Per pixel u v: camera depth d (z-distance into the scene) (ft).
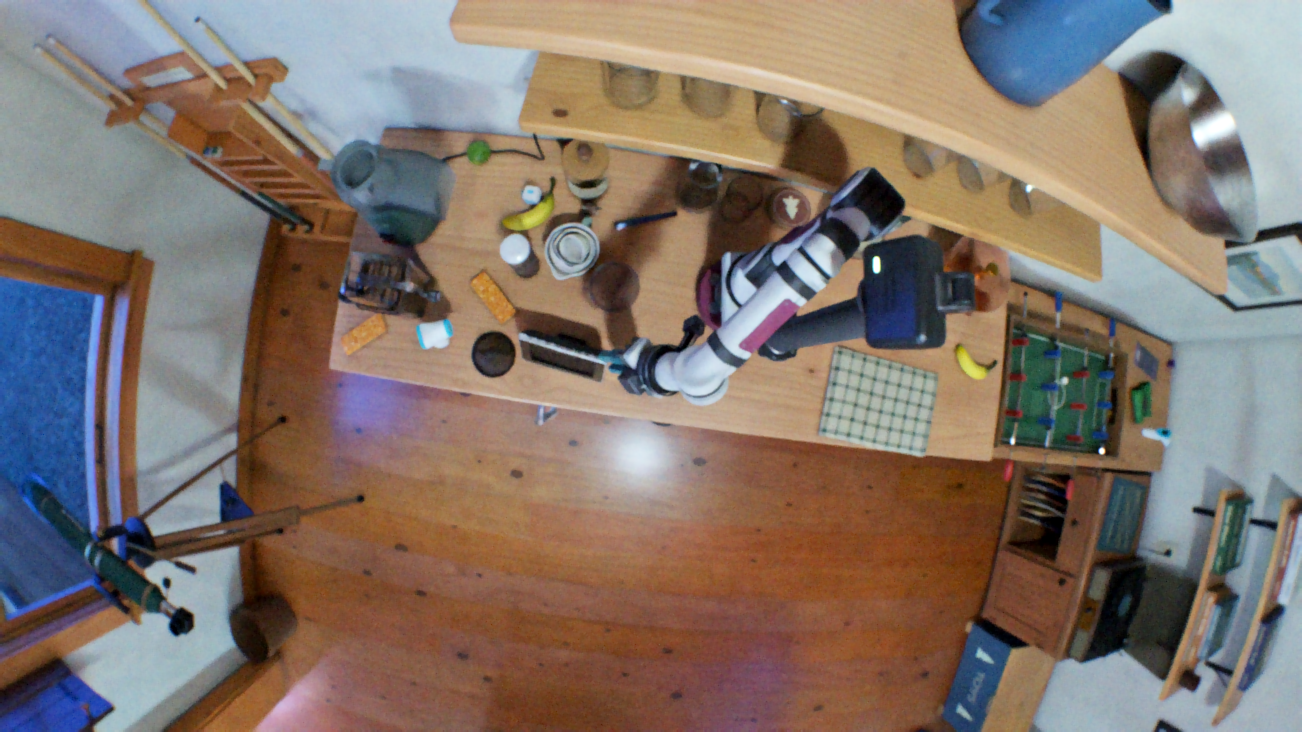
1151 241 1.434
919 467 7.138
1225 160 1.269
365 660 5.928
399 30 2.081
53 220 1.748
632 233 3.563
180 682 3.450
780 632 6.818
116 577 1.979
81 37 0.990
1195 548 4.276
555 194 3.488
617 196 3.550
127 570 2.091
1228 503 3.406
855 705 6.996
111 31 1.145
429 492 6.160
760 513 6.779
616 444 6.521
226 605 4.864
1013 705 6.007
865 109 1.265
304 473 5.875
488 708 6.191
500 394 3.424
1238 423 3.923
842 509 6.951
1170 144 1.186
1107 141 1.399
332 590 5.891
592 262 3.341
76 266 2.165
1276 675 2.178
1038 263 4.131
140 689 2.644
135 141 2.593
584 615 6.427
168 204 3.401
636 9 1.146
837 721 6.952
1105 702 4.918
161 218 3.341
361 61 2.343
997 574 6.879
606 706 6.442
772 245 2.702
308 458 5.891
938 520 7.191
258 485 5.738
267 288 5.736
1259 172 1.415
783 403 3.705
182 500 4.145
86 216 2.191
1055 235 2.472
